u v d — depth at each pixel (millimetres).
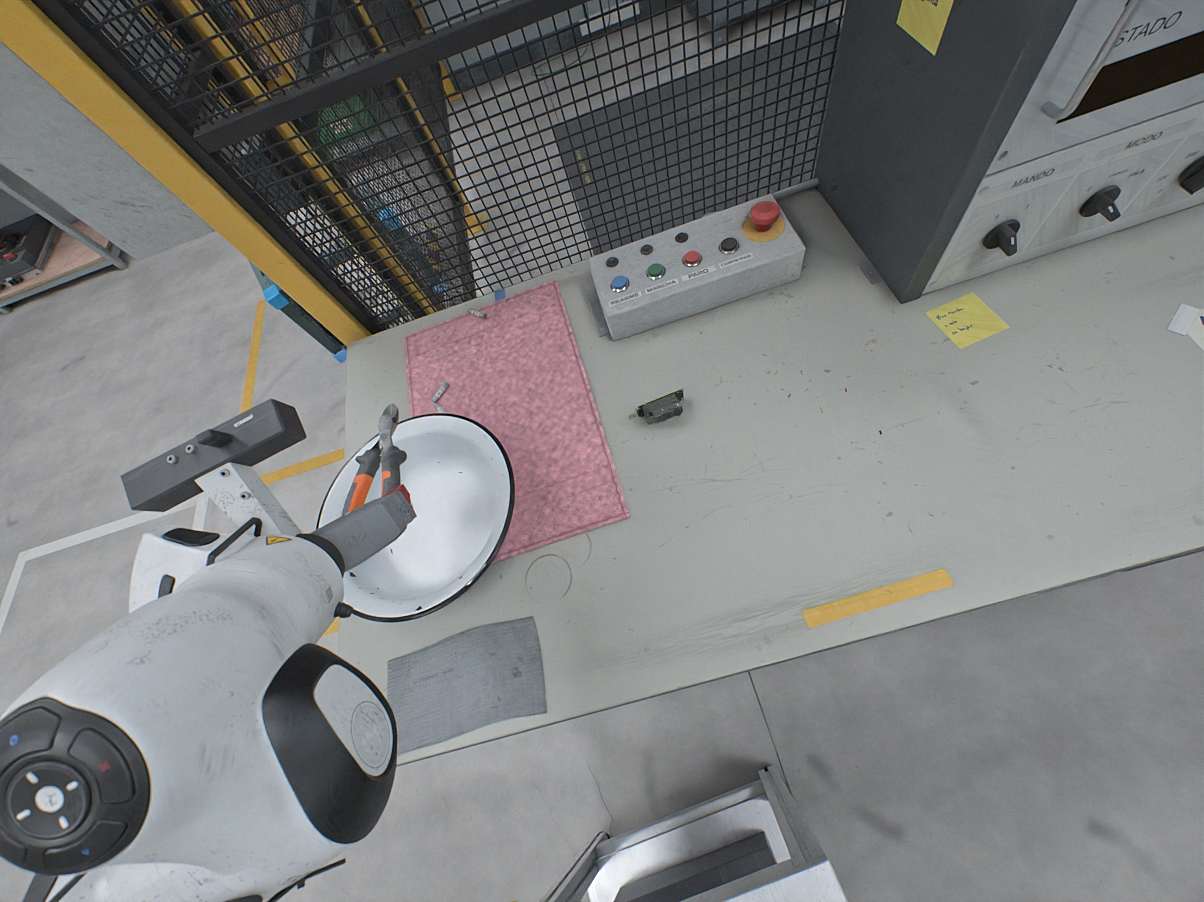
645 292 693
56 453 2166
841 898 522
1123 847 950
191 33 699
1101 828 968
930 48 484
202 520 1813
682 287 683
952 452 568
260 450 356
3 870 1407
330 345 1949
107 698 194
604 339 752
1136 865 936
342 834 251
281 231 708
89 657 208
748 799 990
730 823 978
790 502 583
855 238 724
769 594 544
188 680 216
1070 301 616
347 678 288
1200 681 1030
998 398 583
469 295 1767
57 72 499
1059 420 558
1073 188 549
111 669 203
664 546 593
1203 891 904
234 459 349
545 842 1156
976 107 454
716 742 1168
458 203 2023
